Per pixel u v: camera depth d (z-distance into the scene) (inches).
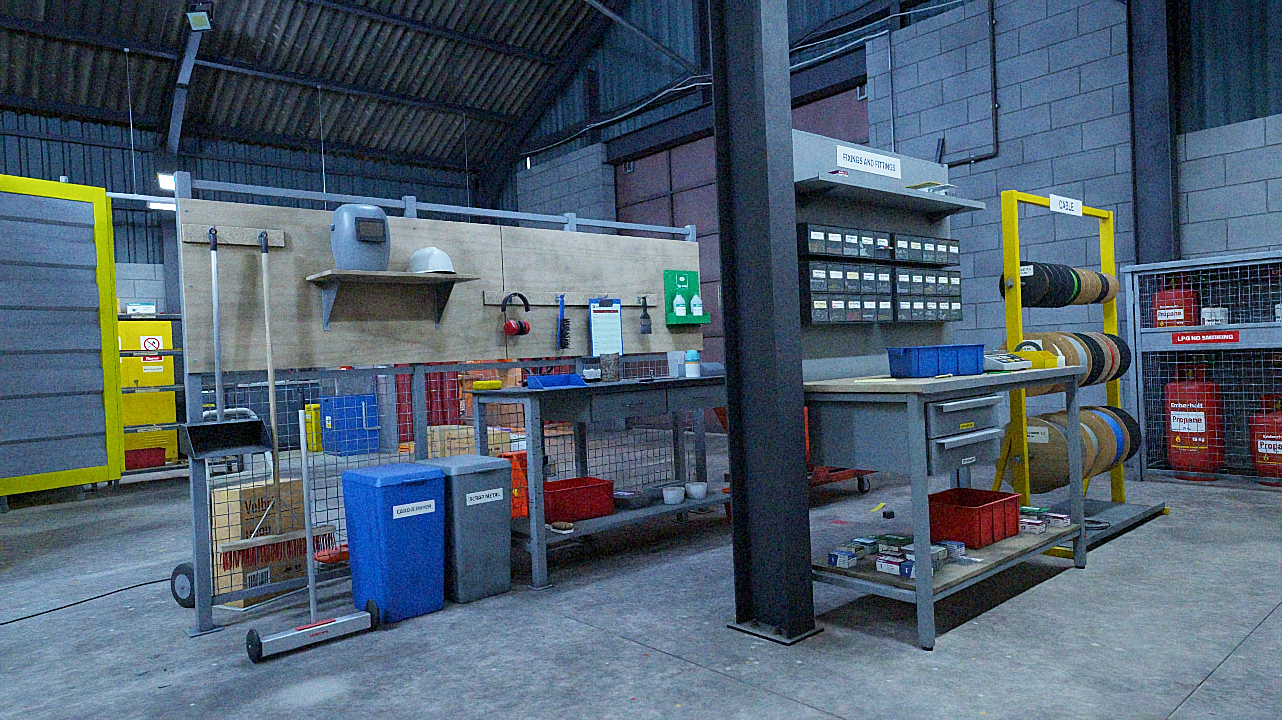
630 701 94.82
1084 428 159.58
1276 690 91.35
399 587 128.34
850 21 311.23
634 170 426.42
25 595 156.77
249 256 132.70
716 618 122.60
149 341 377.72
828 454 119.39
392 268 148.92
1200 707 87.82
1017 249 152.52
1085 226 249.79
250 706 99.06
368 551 130.57
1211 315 206.85
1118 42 241.39
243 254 132.11
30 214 232.09
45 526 230.27
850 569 117.97
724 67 119.33
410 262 145.39
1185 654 102.11
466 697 98.23
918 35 288.73
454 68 432.41
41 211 234.28
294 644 116.22
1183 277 221.26
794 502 112.75
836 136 331.41
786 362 112.39
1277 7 221.43
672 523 192.09
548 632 119.88
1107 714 86.89
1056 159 255.39
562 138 454.43
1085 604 122.10
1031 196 158.06
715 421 389.34
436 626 125.16
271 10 362.34
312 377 139.85
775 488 115.47
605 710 92.75
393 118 452.57
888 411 111.58
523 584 146.03
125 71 368.31
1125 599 123.71
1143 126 234.37
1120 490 185.39
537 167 471.45
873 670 100.68
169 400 382.47
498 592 140.46
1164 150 230.70
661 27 401.29
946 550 121.86
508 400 148.04
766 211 114.70
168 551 188.90
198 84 388.19
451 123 471.78
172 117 373.31
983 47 271.44
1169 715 86.49
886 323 142.19
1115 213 243.49
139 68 368.07
